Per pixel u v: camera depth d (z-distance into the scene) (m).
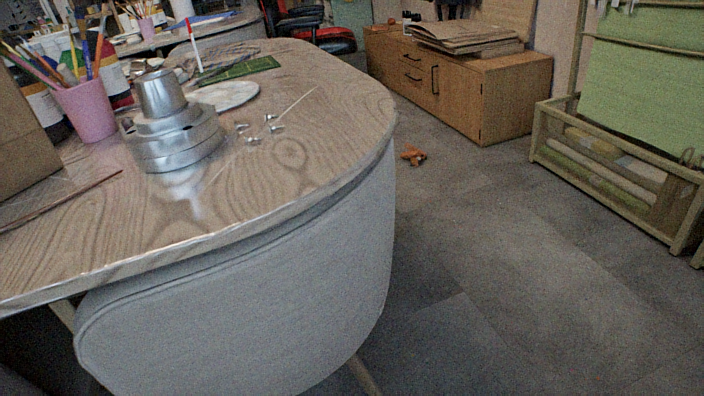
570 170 1.531
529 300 1.118
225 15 1.980
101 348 0.357
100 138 0.600
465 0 2.249
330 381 0.996
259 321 0.419
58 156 0.519
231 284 0.376
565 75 1.771
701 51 1.089
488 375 0.943
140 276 0.357
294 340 0.467
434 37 1.865
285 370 0.495
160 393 0.426
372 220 0.491
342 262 0.460
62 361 0.578
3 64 0.442
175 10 2.165
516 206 1.502
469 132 1.993
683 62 1.140
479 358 0.988
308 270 0.422
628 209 1.296
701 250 1.067
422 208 1.577
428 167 1.837
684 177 1.059
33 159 0.485
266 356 0.459
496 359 0.977
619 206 1.333
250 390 0.491
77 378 0.557
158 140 0.437
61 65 0.520
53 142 0.627
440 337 1.064
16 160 0.467
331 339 0.519
